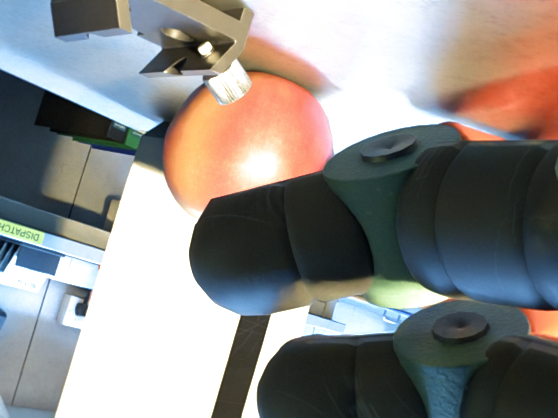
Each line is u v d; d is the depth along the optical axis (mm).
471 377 79
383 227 80
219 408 492
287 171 332
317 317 2604
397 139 85
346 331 3920
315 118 343
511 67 266
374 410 83
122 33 263
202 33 283
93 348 489
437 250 76
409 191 78
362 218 81
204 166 332
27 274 1962
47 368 2782
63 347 2816
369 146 85
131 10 280
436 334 84
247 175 329
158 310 469
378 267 83
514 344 79
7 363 2671
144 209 493
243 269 84
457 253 74
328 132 350
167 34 297
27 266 1927
